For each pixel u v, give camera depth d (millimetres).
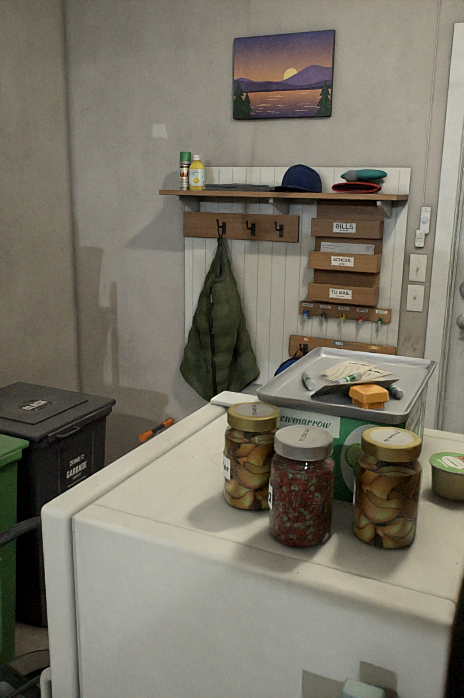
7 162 2991
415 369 1068
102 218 3367
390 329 2823
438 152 2601
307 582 705
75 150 3350
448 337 2796
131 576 811
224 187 2791
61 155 3314
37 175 3176
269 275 3015
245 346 3077
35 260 3233
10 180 3021
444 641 648
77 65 3238
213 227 3067
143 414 3521
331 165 2797
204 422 1181
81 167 3356
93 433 2766
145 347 3422
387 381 907
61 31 3208
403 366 1085
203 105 2993
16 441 2365
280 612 725
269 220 2938
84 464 2751
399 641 669
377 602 673
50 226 3302
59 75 3232
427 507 873
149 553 790
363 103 2686
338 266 2783
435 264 2681
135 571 807
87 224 3416
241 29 2841
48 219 3282
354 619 686
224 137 2982
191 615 782
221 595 756
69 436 2625
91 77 3218
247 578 735
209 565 754
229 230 3035
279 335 3057
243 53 2839
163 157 3139
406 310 2789
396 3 2553
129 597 820
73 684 905
